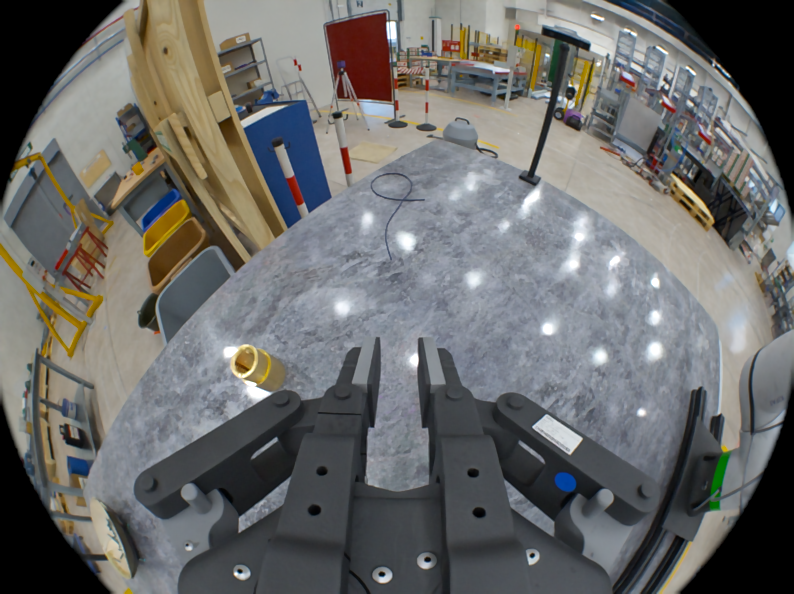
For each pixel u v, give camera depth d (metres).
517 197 0.573
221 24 1.240
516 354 0.363
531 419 0.056
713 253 1.574
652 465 0.211
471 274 0.447
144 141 1.756
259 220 0.752
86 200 2.324
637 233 1.672
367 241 0.502
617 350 0.343
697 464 0.132
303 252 0.499
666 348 0.324
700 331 0.321
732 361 0.756
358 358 0.098
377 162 2.225
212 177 1.166
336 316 0.415
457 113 3.155
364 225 0.529
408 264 0.465
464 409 0.063
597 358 0.342
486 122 2.943
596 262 0.453
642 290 0.406
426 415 0.081
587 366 0.338
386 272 0.458
